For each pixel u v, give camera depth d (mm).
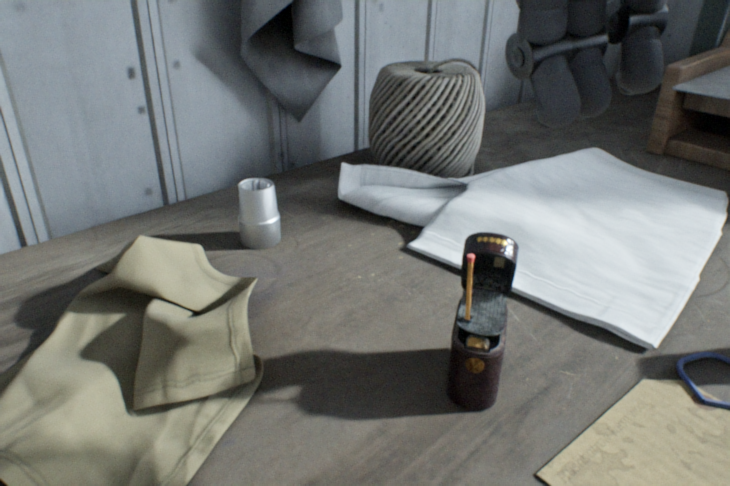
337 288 358
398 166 513
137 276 307
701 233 424
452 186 491
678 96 586
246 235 399
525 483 229
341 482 228
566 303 339
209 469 232
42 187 428
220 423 251
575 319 333
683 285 358
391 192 454
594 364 297
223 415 256
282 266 381
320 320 326
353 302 344
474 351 249
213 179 535
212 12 477
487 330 250
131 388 266
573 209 456
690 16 1099
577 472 233
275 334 314
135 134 466
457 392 263
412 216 435
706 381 286
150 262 317
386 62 646
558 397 274
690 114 640
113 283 306
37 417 235
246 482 227
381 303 343
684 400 271
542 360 299
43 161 422
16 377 259
